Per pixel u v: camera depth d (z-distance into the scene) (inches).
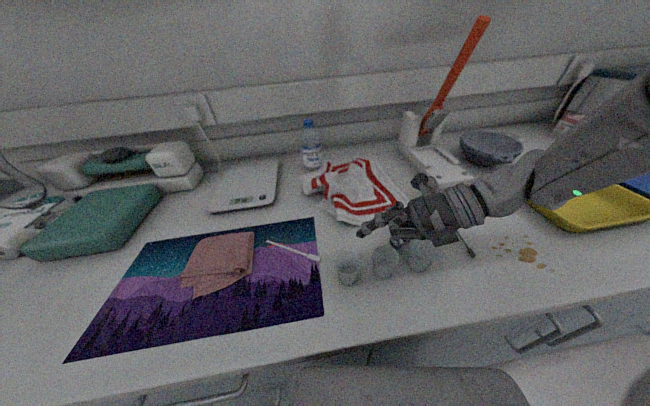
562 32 24.93
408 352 17.55
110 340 11.80
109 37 19.42
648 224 15.54
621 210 16.63
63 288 14.63
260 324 11.93
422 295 12.62
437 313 11.79
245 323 12.02
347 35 22.01
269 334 11.53
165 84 22.39
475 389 8.95
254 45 21.39
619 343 36.92
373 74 23.30
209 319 12.32
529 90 29.09
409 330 11.23
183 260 15.77
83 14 18.25
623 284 12.34
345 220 16.95
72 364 11.05
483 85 25.66
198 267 14.48
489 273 13.41
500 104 29.49
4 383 10.60
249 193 20.82
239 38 20.86
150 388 10.25
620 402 31.45
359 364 17.72
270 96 22.90
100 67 20.70
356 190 20.00
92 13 18.29
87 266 15.98
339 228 17.29
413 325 11.40
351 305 12.44
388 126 28.57
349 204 18.96
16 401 10.02
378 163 24.84
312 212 19.03
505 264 13.82
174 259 15.90
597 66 26.27
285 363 11.00
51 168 19.46
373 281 13.52
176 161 20.79
